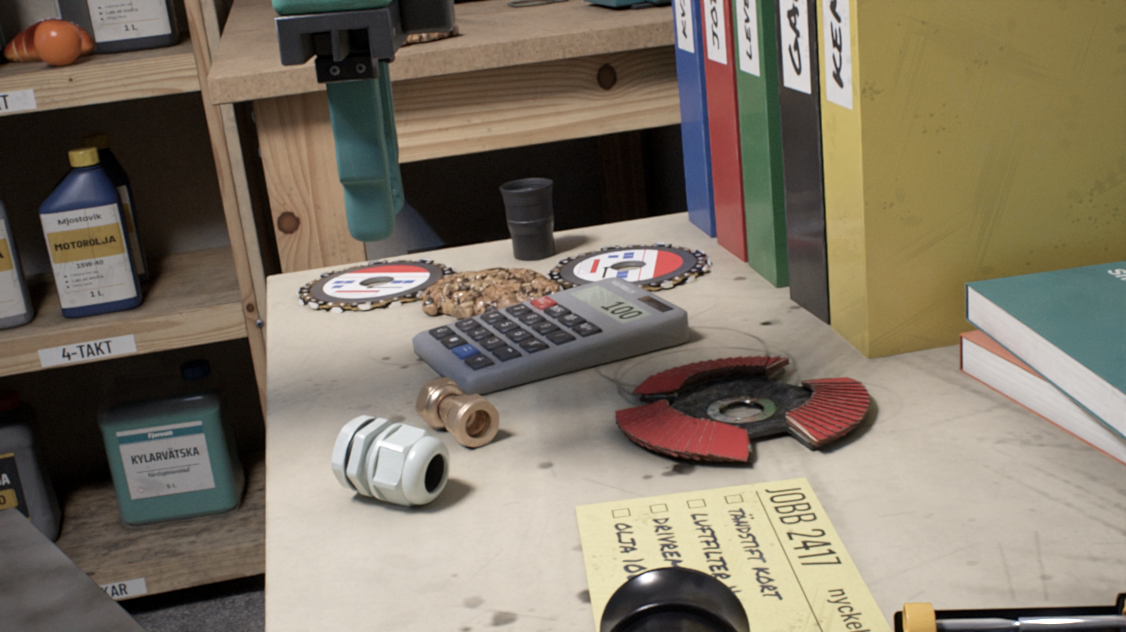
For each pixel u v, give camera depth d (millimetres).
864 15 688
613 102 1134
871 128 707
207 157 2254
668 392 709
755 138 876
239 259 1919
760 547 556
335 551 593
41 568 1038
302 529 617
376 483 618
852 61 702
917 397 690
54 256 1919
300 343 875
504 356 764
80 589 999
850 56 704
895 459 624
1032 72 713
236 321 1945
